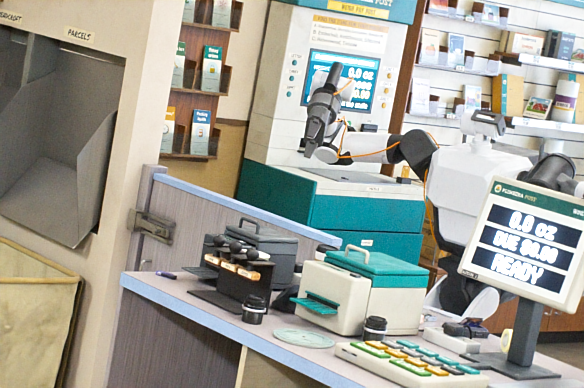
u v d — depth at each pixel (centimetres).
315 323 341.9
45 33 515.1
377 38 711.7
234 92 687.6
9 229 527.7
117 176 477.4
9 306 464.5
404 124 762.7
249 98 694.3
